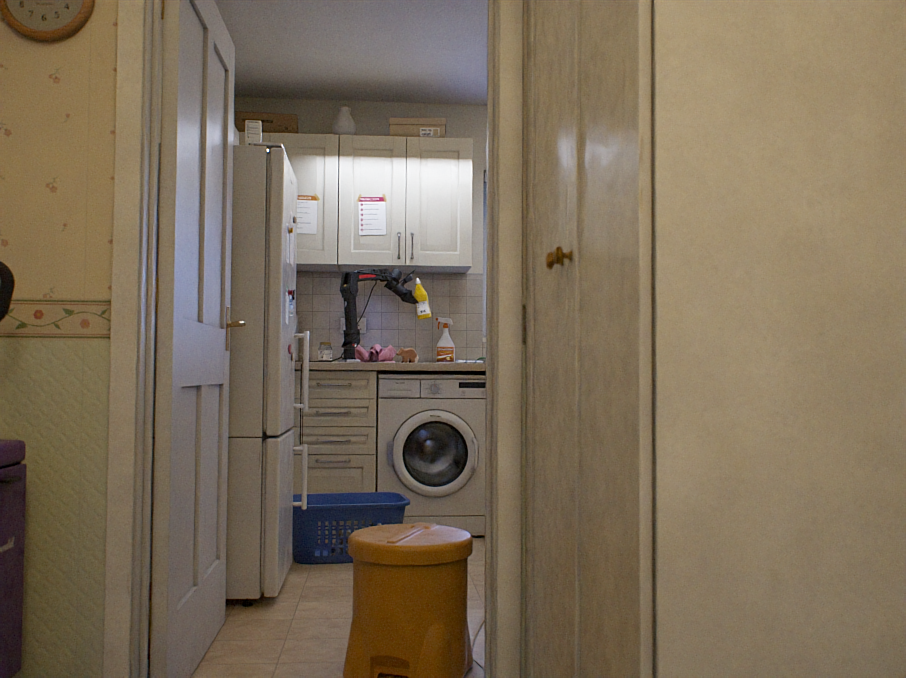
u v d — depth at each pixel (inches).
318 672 97.97
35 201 80.06
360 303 199.56
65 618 78.78
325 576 143.92
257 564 124.38
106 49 81.16
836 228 47.31
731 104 47.10
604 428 54.85
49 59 80.69
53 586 78.81
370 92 195.55
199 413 99.56
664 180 46.61
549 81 73.96
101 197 80.57
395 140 189.40
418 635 91.72
